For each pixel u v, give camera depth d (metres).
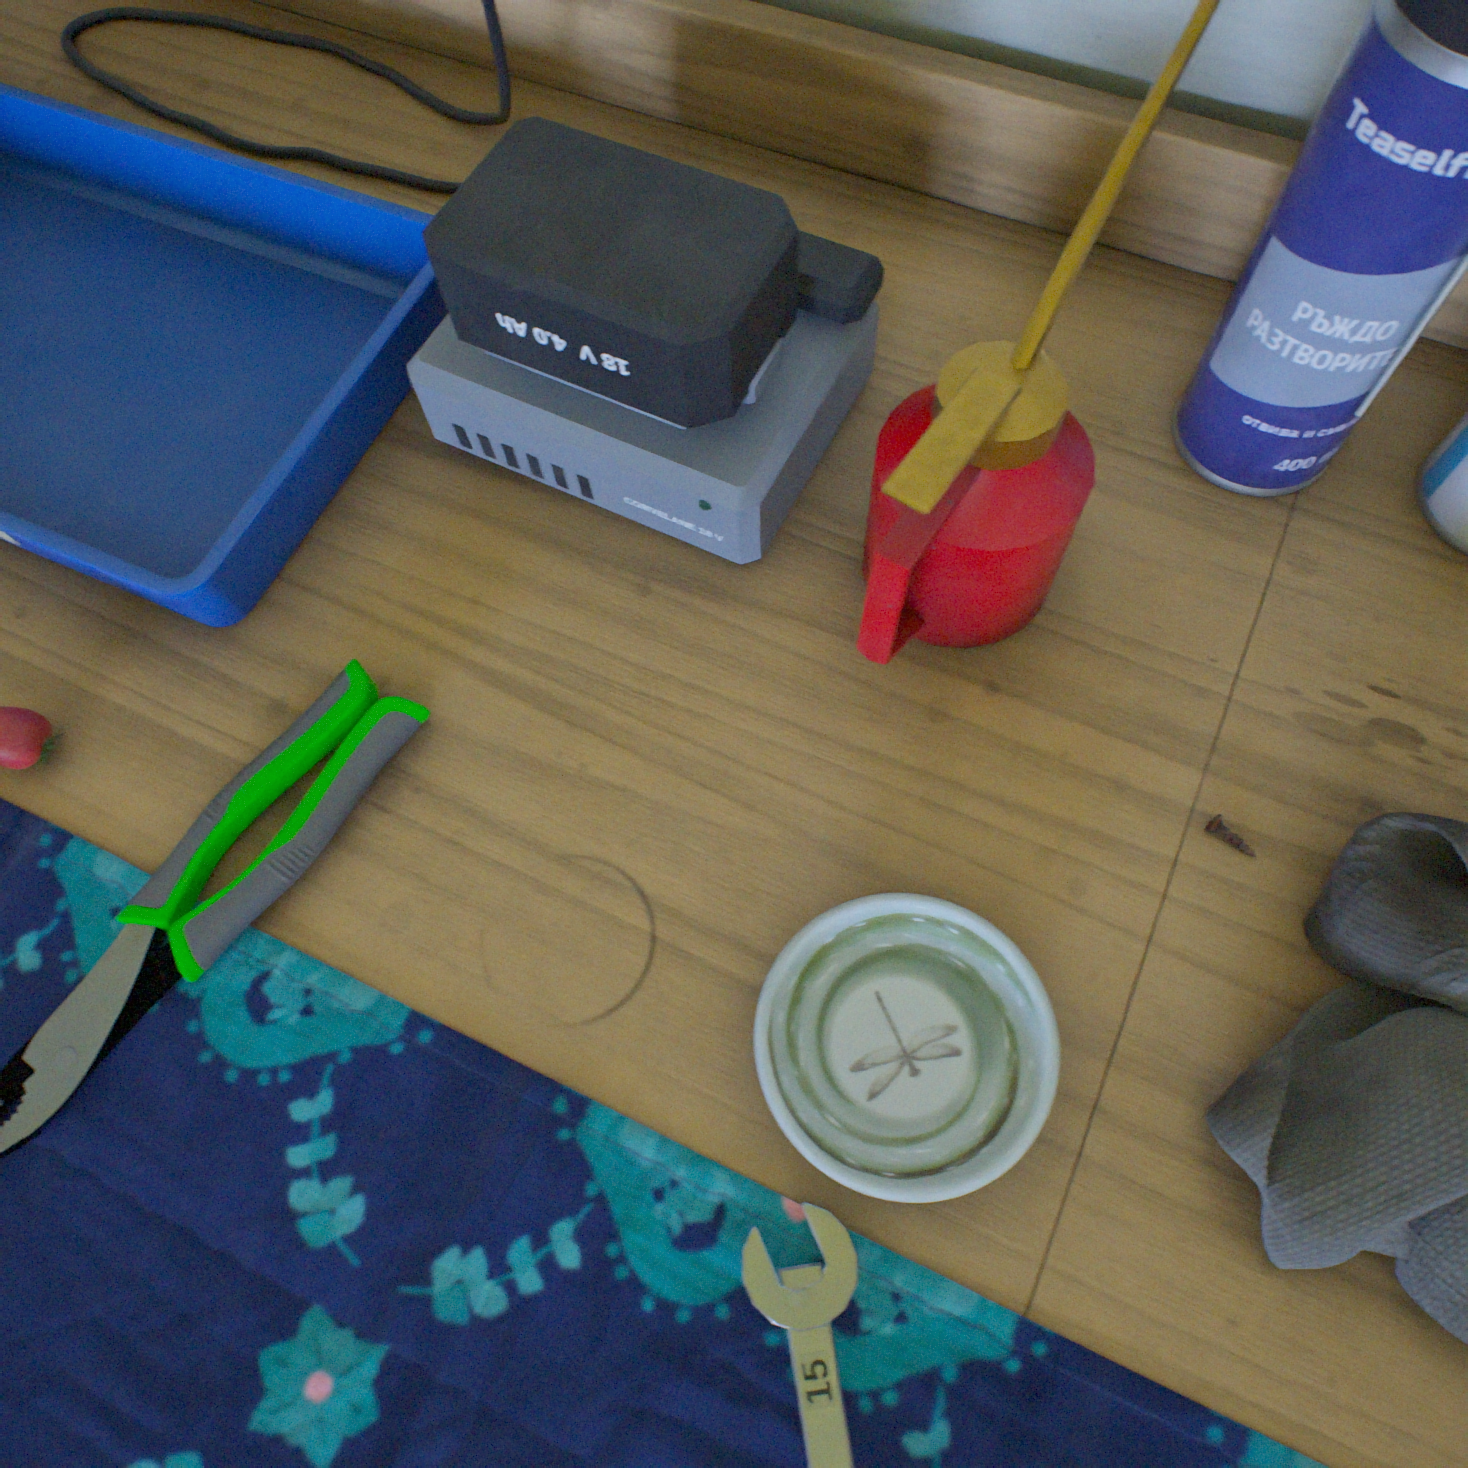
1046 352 0.485
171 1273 0.346
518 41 0.555
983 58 0.493
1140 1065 0.360
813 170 0.539
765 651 0.430
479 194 0.383
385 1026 0.375
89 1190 0.357
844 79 0.494
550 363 0.398
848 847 0.395
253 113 0.574
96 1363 0.336
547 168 0.387
